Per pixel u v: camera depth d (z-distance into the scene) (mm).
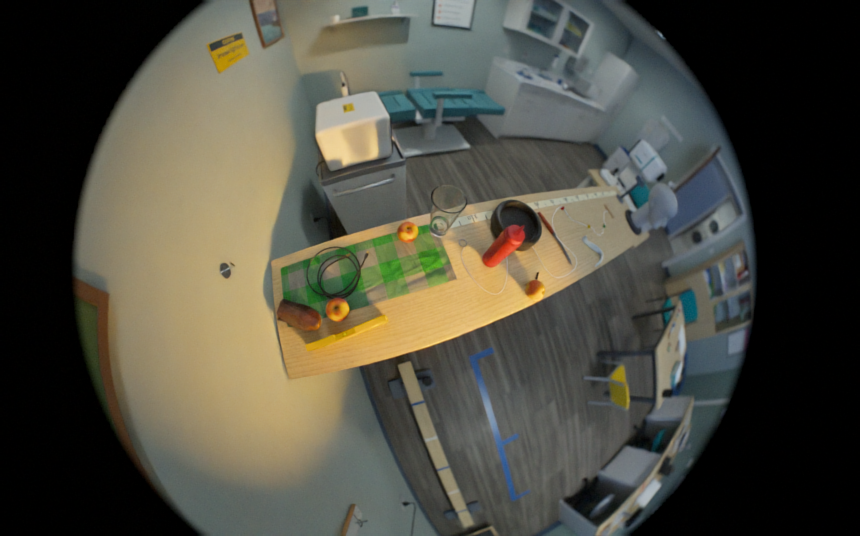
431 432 1063
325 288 533
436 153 1953
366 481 520
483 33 1040
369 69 1345
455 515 814
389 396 1230
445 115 1492
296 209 896
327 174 851
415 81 1491
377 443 878
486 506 858
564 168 2067
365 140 732
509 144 2109
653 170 570
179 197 196
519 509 796
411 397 1145
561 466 953
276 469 219
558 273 575
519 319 1430
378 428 1026
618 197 741
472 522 717
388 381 1245
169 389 103
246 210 460
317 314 473
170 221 176
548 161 2074
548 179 1950
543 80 1373
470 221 618
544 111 1682
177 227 196
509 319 1429
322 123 637
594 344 1355
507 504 845
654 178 597
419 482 985
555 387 1245
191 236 236
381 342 496
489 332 1395
